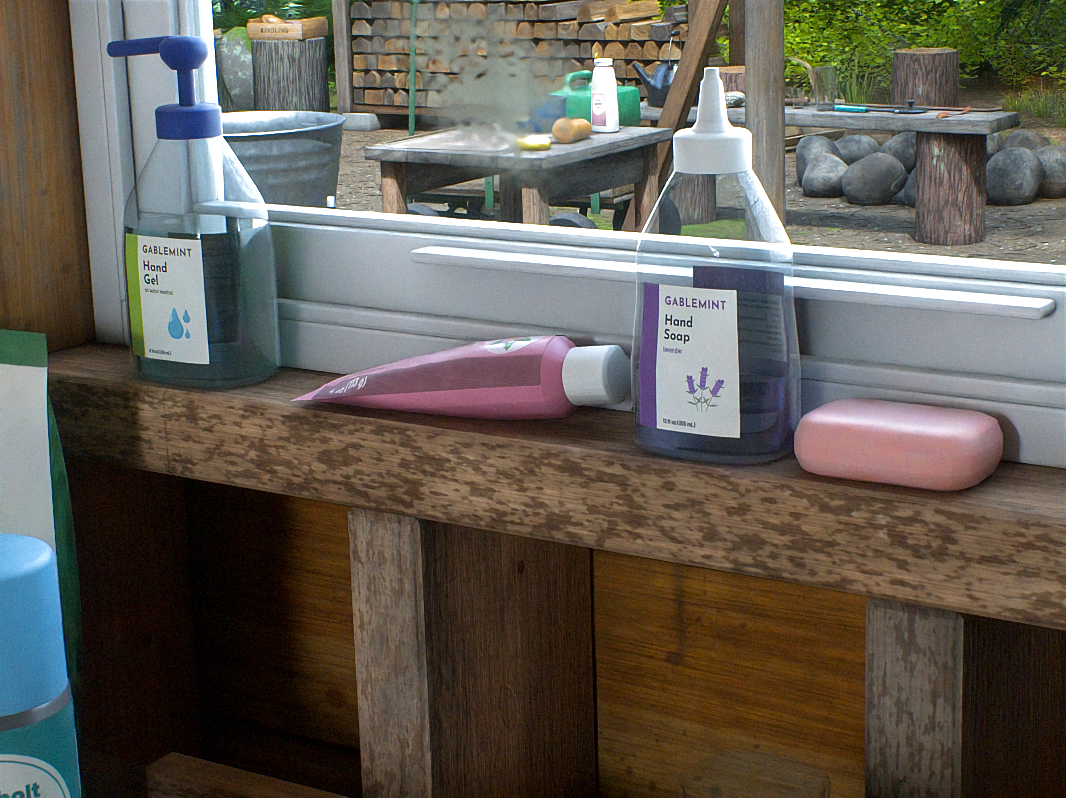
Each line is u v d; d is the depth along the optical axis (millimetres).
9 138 1121
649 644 1125
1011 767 917
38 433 1015
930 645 861
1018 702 916
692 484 908
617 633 1135
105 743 1255
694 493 908
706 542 910
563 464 943
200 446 1067
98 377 1105
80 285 1175
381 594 1019
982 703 881
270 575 1269
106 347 1175
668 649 1119
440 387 983
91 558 1230
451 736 1041
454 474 979
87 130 1155
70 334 1173
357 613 1031
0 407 1008
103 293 1175
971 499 847
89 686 1239
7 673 824
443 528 1016
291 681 1279
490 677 1063
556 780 1126
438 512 989
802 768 1088
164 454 1082
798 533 884
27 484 1017
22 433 1012
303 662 1270
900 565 860
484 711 1062
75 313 1174
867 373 923
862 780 1069
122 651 1259
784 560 890
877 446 860
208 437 1062
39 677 834
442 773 1038
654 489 919
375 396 1000
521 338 977
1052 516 822
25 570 825
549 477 949
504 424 985
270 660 1285
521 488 959
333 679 1259
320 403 1035
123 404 1091
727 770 1114
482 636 1054
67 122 1154
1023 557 829
